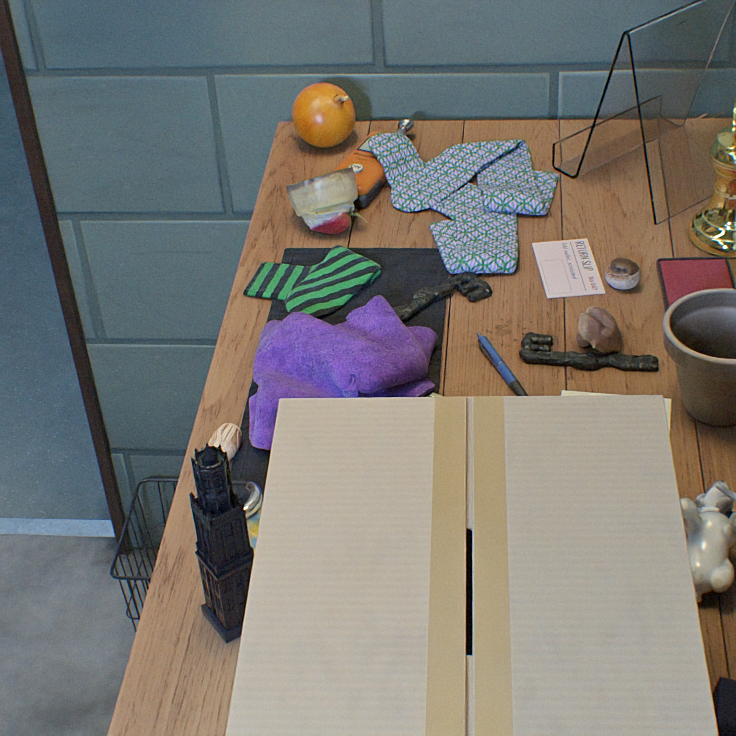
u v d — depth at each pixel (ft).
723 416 4.404
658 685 2.762
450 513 3.157
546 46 6.025
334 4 5.989
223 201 6.645
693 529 3.907
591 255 5.212
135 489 7.579
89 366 7.318
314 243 5.382
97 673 7.467
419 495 3.208
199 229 6.752
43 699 7.353
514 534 3.098
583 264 5.170
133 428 7.573
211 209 6.675
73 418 9.091
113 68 6.267
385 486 3.237
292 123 6.109
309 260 5.290
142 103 6.357
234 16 6.061
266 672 2.840
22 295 10.184
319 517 3.171
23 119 6.413
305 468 3.298
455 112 6.252
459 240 5.279
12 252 10.625
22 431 9.020
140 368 7.313
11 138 11.979
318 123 5.768
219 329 7.113
